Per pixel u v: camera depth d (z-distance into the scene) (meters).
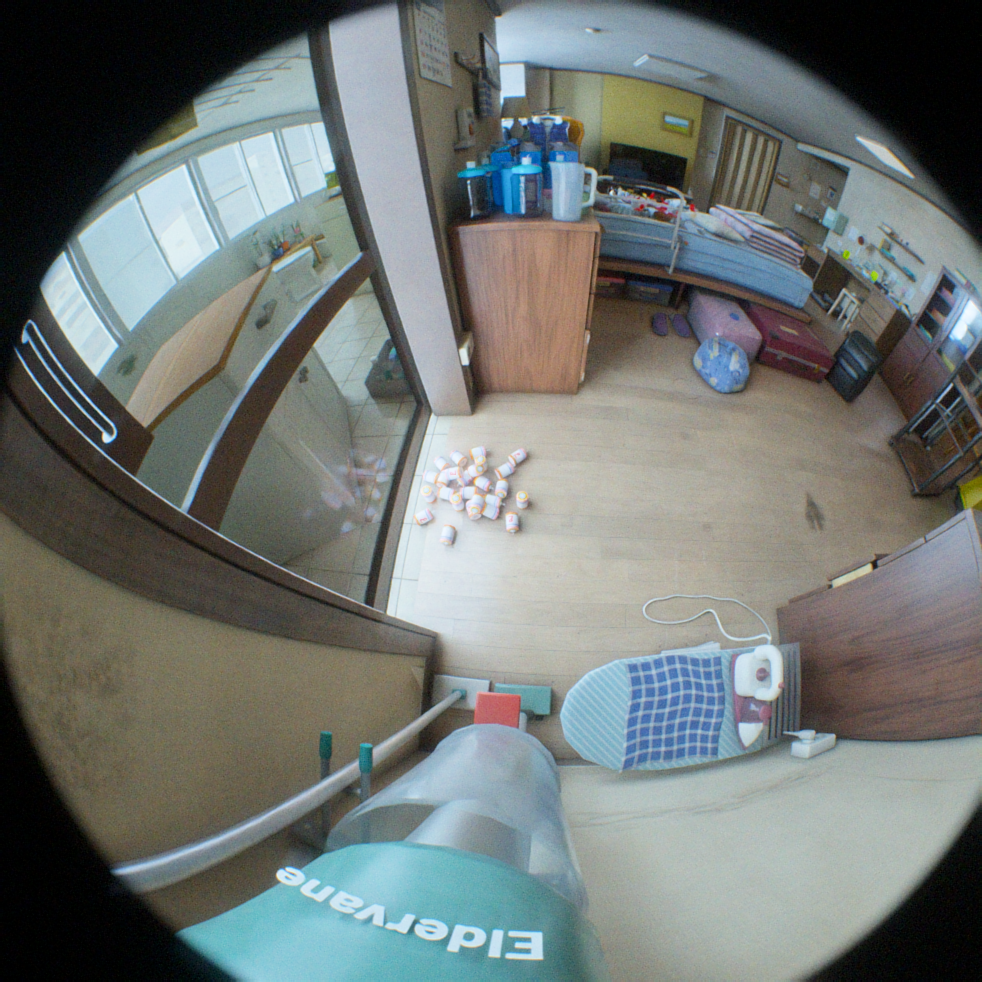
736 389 1.321
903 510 1.055
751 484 1.139
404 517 1.124
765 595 0.954
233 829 0.096
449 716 0.853
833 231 1.546
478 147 0.767
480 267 0.823
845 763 0.334
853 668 0.512
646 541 1.058
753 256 1.216
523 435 1.252
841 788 0.253
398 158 0.391
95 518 0.086
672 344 1.509
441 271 0.724
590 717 0.665
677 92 1.043
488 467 1.196
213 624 0.215
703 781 0.522
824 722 0.557
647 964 0.071
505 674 0.904
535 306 0.956
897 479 1.143
